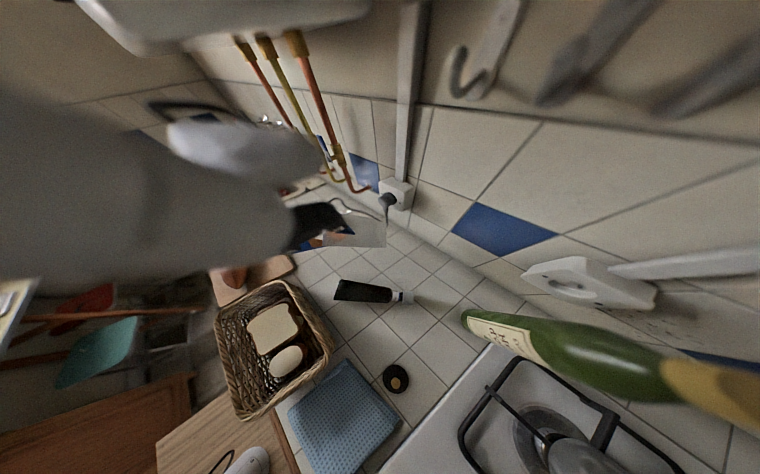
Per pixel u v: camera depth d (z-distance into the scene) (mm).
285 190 909
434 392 269
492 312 259
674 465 195
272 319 326
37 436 525
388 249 455
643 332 208
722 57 75
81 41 533
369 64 191
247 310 361
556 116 124
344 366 285
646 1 77
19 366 745
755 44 69
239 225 63
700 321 156
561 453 186
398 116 200
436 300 359
